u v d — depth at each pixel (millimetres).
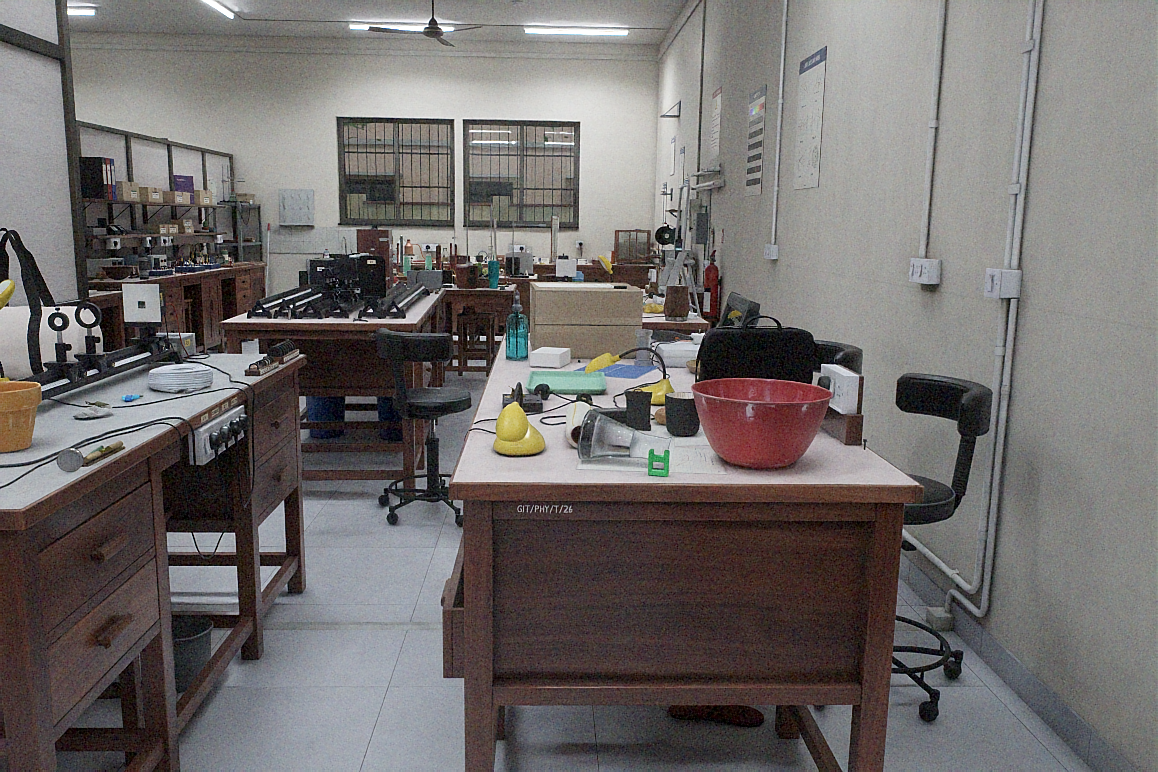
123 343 7353
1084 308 2445
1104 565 2348
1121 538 2280
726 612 1858
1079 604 2455
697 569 1841
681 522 1823
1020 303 2774
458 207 11937
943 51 3329
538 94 11726
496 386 2750
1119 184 2302
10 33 4041
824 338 4706
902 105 3707
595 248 12082
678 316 4670
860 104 4202
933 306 3393
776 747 2457
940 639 2825
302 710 2605
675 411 2111
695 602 1853
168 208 9811
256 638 2886
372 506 4476
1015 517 2791
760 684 1862
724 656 1875
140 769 2074
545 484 1734
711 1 8030
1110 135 2340
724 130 7390
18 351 2626
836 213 4532
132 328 7446
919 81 3540
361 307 5187
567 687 1840
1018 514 2774
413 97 11685
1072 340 2499
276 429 3072
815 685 1862
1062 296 2550
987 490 2931
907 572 3585
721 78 7538
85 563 1794
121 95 11572
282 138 11721
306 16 10376
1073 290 2497
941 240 3330
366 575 3604
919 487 1757
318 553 3834
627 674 1875
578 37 11308
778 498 1752
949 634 3160
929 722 2594
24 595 1580
